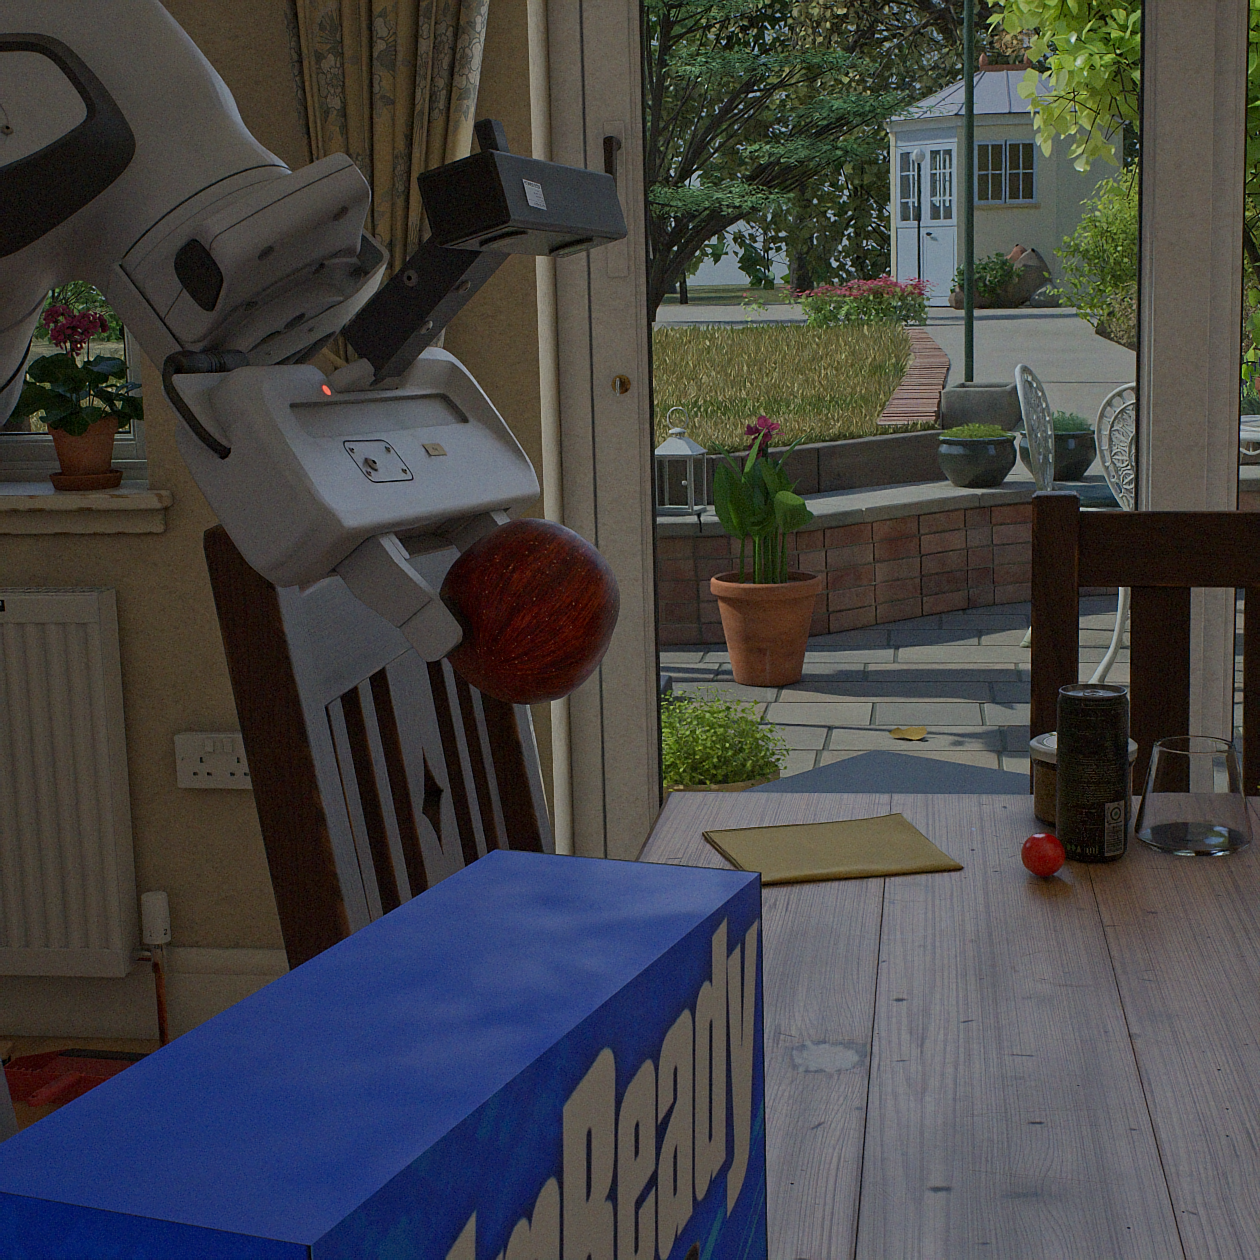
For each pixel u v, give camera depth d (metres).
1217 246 3.243
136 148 0.795
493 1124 0.384
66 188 0.764
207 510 3.307
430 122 3.024
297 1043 0.411
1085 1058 1.226
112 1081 0.395
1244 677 1.896
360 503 0.752
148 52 0.809
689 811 1.797
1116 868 1.598
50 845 3.335
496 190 0.729
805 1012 1.313
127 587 3.347
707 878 0.513
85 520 3.320
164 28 0.823
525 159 0.756
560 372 3.354
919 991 1.345
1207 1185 1.056
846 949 1.429
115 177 0.782
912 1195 1.054
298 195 0.756
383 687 1.175
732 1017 0.502
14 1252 0.349
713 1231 0.496
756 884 0.514
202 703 3.363
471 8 2.973
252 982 3.415
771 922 1.492
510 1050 0.405
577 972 0.448
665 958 0.460
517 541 0.793
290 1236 0.329
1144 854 1.633
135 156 0.793
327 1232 0.331
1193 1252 0.987
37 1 0.804
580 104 3.277
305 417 0.769
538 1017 0.422
